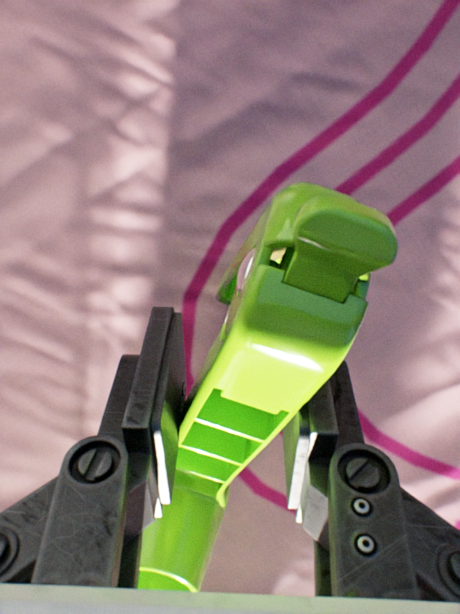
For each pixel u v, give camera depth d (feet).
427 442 0.742
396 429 0.738
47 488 0.296
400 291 0.714
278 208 0.268
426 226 0.704
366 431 0.737
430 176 0.696
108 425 0.334
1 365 0.712
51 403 0.720
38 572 0.239
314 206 0.215
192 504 0.515
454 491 0.752
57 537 0.253
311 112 0.682
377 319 0.718
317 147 0.687
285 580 0.762
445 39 0.675
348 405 0.348
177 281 0.704
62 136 0.677
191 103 0.676
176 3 0.660
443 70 0.679
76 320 0.707
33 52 0.663
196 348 0.716
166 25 0.663
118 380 0.368
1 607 0.184
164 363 0.351
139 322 0.710
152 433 0.311
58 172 0.682
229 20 0.665
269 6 0.664
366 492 0.282
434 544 0.268
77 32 0.662
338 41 0.671
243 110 0.679
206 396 0.326
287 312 0.251
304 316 0.251
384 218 0.217
